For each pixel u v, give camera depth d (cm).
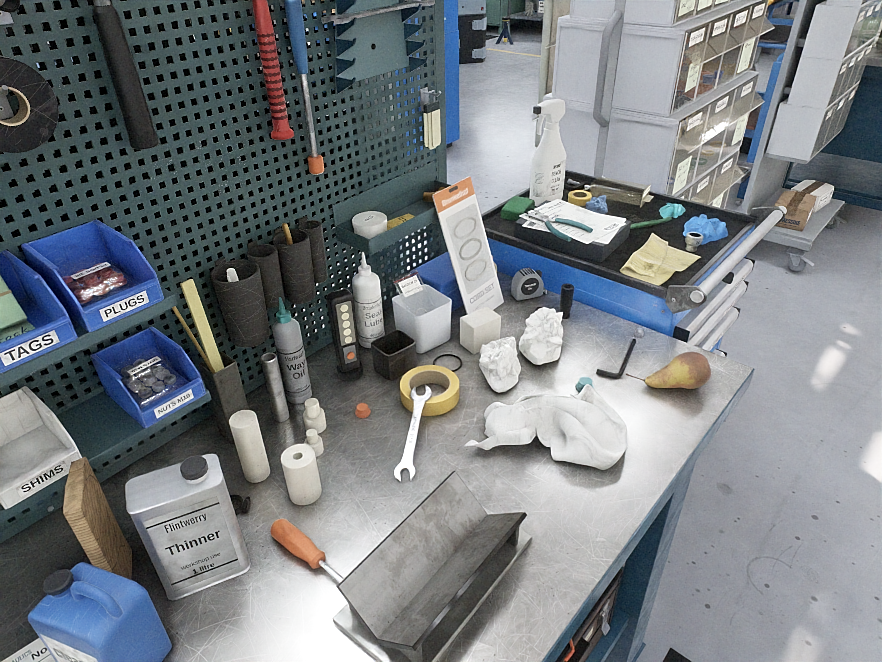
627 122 174.2
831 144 357.8
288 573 89.8
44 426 92.3
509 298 147.7
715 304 145.2
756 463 221.8
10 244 81.8
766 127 306.2
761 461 222.5
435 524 89.8
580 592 86.0
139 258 82.5
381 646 79.7
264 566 90.9
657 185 176.6
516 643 80.5
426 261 150.6
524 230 152.8
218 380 103.1
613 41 166.8
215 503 81.0
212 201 101.5
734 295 159.0
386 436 111.6
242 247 111.7
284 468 95.8
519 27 898.6
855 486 212.4
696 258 143.5
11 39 74.3
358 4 108.7
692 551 193.6
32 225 85.0
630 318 139.5
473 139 515.7
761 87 610.5
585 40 171.7
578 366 126.1
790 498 209.0
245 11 94.3
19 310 78.5
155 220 95.4
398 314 130.3
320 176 116.5
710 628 173.9
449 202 131.4
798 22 279.4
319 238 115.8
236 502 100.6
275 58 96.3
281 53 101.3
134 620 73.1
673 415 113.7
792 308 300.0
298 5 97.1
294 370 114.6
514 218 162.7
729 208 392.3
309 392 119.7
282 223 110.2
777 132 305.7
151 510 77.3
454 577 82.6
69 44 80.7
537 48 790.6
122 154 90.4
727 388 119.3
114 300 78.0
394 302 129.5
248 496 100.3
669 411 114.6
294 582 88.6
